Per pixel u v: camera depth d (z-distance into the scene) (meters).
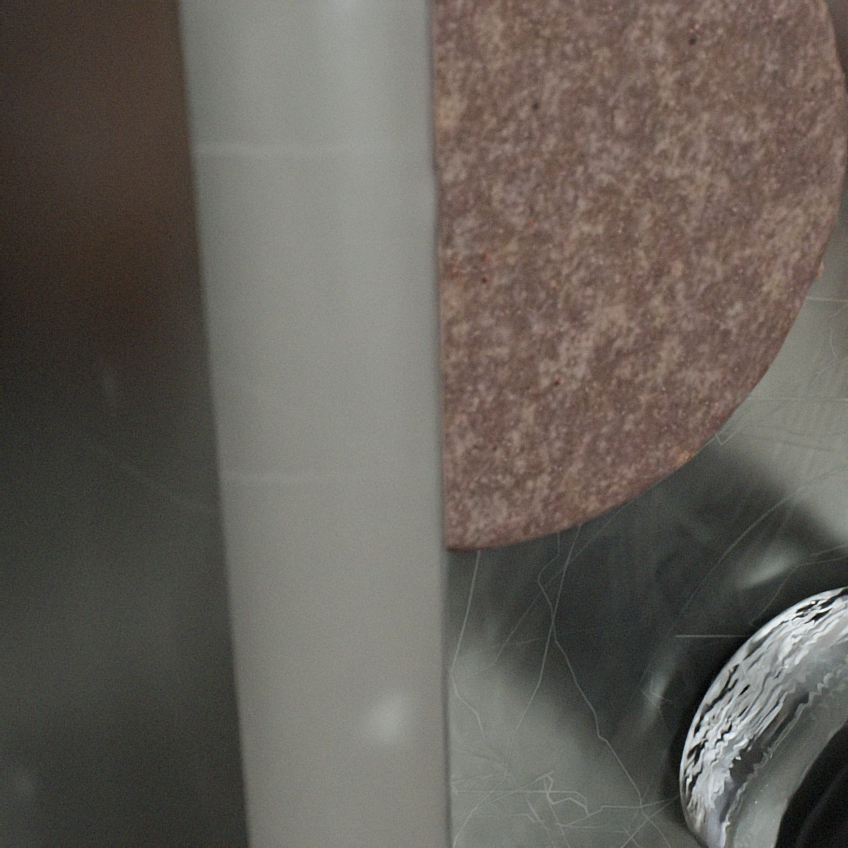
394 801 0.131
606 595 0.228
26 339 0.133
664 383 0.200
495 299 0.186
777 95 0.191
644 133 0.186
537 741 0.232
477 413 0.190
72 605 0.141
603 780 0.240
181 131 0.106
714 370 0.202
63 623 0.143
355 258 0.113
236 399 0.114
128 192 0.112
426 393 0.119
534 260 0.186
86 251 0.120
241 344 0.112
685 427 0.204
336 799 0.129
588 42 0.179
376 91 0.109
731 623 0.240
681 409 0.203
